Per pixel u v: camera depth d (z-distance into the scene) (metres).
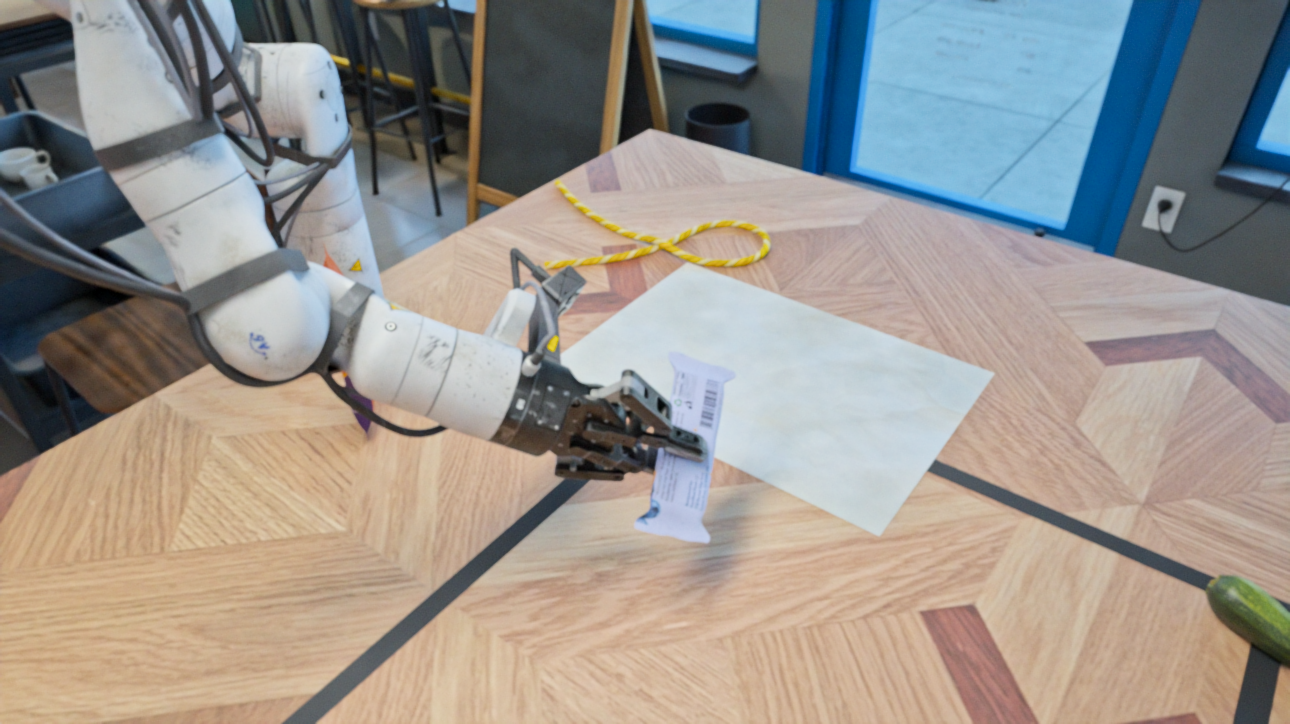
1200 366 0.989
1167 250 2.320
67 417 1.915
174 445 0.908
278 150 0.899
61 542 0.804
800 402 0.948
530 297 0.681
